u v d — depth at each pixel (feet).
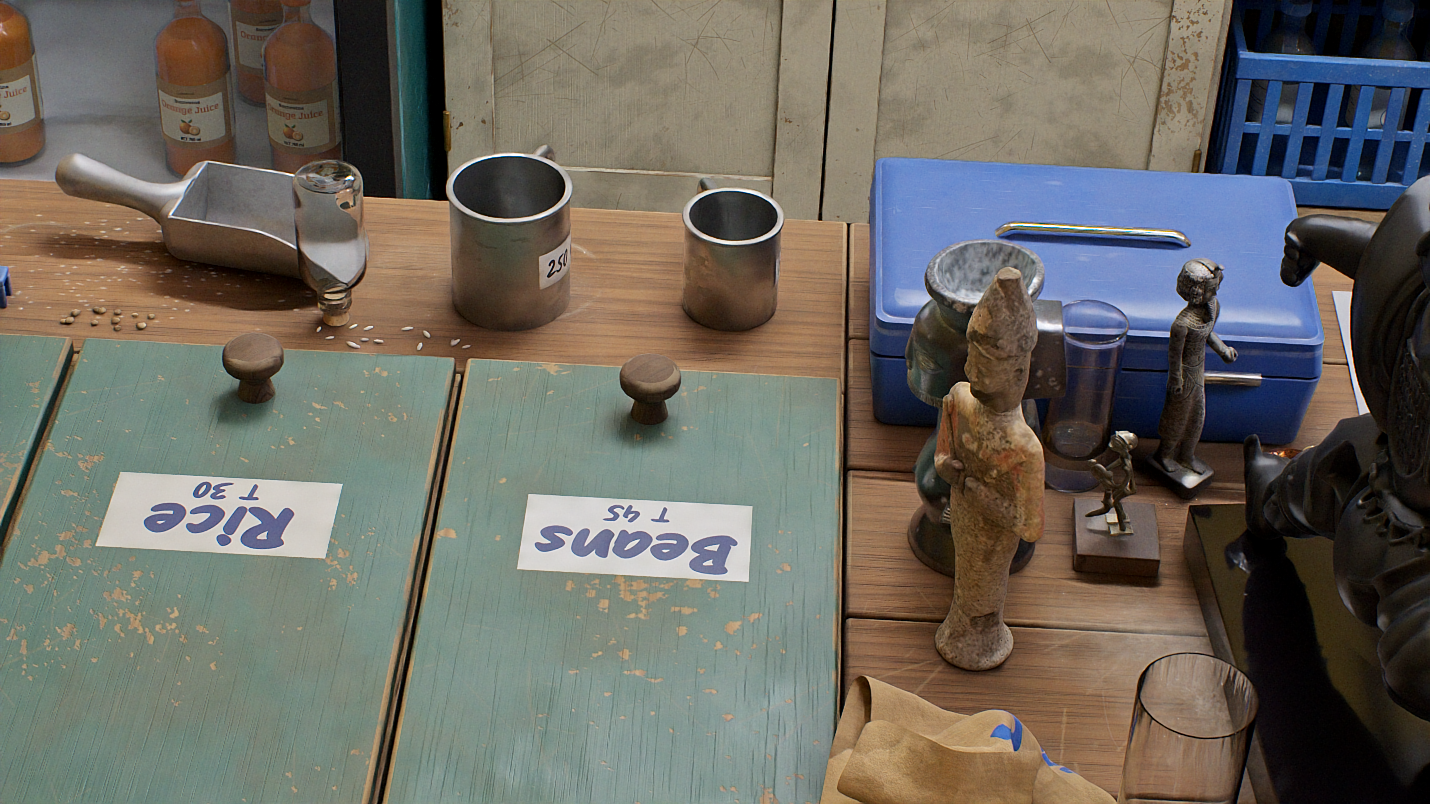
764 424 4.914
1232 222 5.079
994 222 5.053
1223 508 4.687
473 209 5.237
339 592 4.526
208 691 4.333
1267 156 10.101
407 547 4.620
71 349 5.045
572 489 4.754
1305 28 10.983
